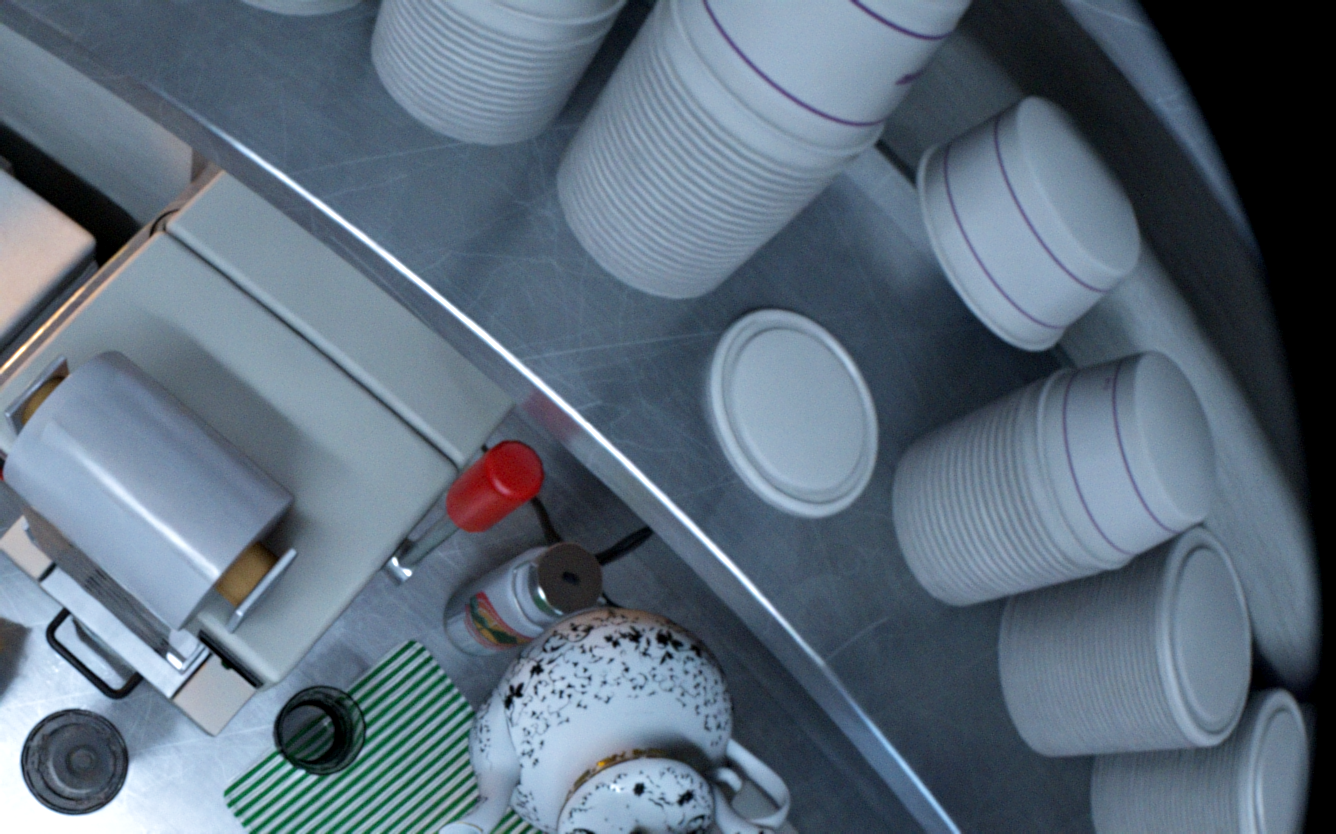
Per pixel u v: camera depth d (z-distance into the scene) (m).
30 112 1.286
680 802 0.532
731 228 0.382
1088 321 0.387
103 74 0.489
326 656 1.037
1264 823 0.280
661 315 0.454
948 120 0.382
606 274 0.457
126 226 1.408
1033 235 0.245
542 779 0.602
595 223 0.437
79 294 1.087
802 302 0.456
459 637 0.998
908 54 0.244
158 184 1.221
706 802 0.536
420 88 0.446
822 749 1.011
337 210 0.461
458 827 0.589
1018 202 0.244
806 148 0.306
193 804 1.021
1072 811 0.419
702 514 0.442
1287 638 0.348
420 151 0.466
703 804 0.535
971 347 0.453
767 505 0.442
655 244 0.415
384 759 1.021
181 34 0.475
